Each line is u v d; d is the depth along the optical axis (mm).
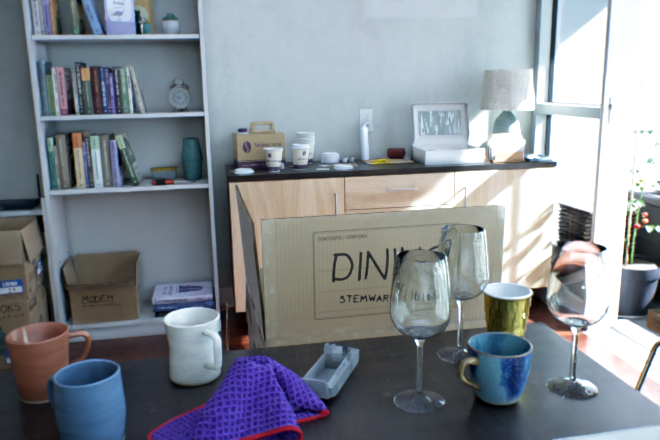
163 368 992
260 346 1288
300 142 3209
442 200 3101
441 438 784
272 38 3220
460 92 3459
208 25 3151
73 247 3212
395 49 3346
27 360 866
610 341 2930
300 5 3212
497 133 3304
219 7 3143
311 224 1153
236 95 3246
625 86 2836
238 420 791
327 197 2992
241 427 788
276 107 3295
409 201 3071
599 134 2882
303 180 2954
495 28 3421
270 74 3255
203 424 775
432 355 1020
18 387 889
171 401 889
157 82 3123
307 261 1168
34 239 2840
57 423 754
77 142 2888
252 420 792
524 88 3187
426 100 3434
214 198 3334
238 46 3198
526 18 3441
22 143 3107
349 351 968
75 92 2848
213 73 3203
